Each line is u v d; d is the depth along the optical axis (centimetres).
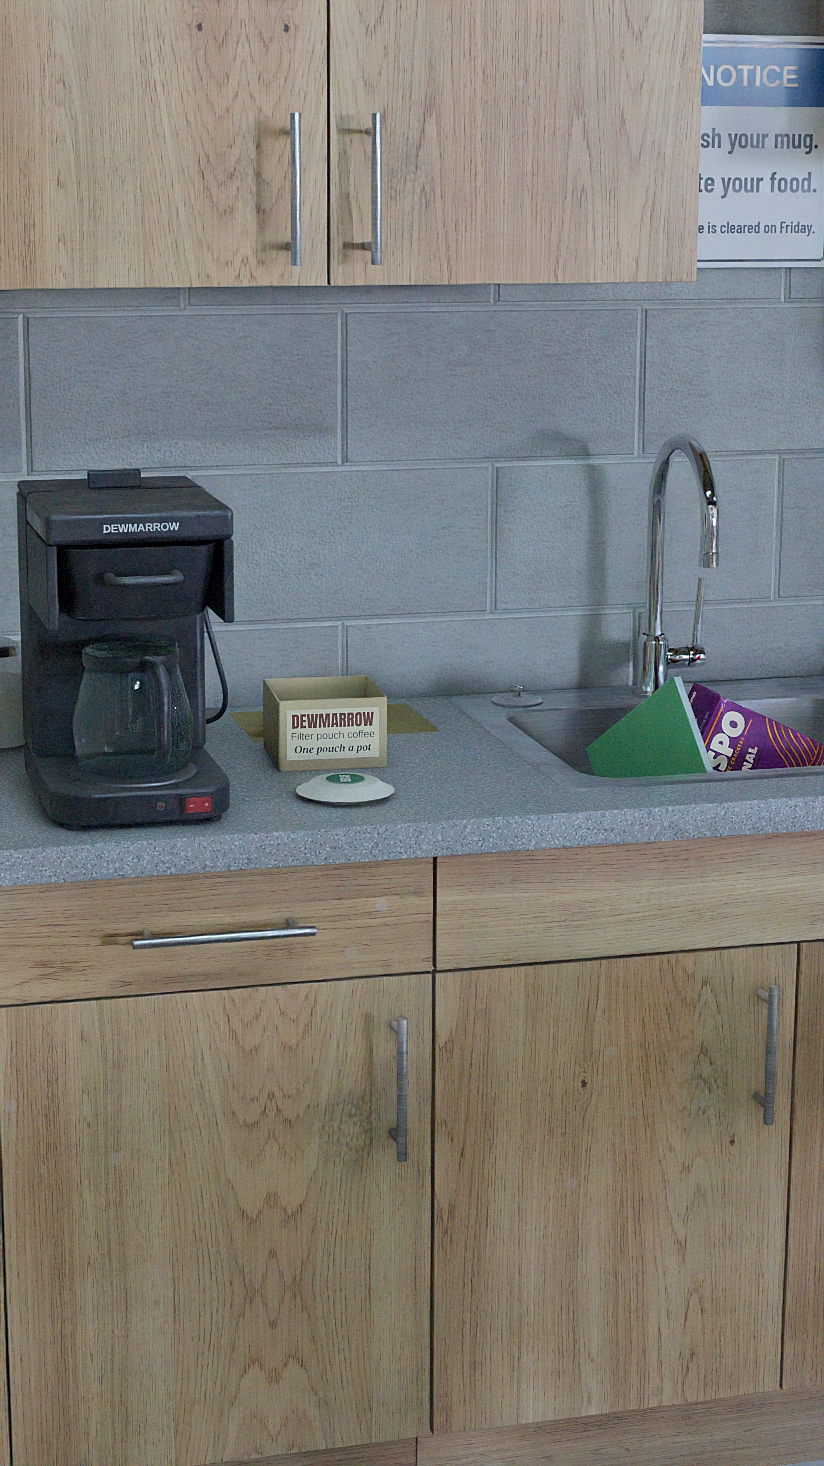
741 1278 310.9
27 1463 291.7
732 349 347.0
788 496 353.8
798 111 341.5
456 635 345.5
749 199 342.4
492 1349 304.1
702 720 318.4
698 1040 302.4
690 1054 302.5
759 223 343.5
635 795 295.0
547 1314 305.0
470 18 294.6
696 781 300.7
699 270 343.4
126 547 288.9
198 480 331.9
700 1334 311.1
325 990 288.7
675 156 304.4
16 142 284.4
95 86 285.3
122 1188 287.5
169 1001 284.2
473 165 298.3
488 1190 299.4
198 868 277.6
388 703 341.7
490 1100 297.0
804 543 355.9
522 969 294.5
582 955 296.1
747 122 340.0
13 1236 285.4
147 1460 295.5
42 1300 287.9
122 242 289.8
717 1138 305.9
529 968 294.7
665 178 304.7
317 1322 297.4
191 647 294.8
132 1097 285.5
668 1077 302.4
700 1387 312.7
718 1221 308.3
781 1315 313.5
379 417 336.3
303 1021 288.9
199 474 332.0
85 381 325.3
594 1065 299.5
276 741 305.4
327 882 286.0
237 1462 305.8
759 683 354.1
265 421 332.5
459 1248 300.1
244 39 288.4
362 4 291.0
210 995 285.3
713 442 349.2
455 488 341.1
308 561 338.0
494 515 343.6
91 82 285.1
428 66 294.5
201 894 282.5
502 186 299.8
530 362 340.0
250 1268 293.7
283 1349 297.0
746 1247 310.1
